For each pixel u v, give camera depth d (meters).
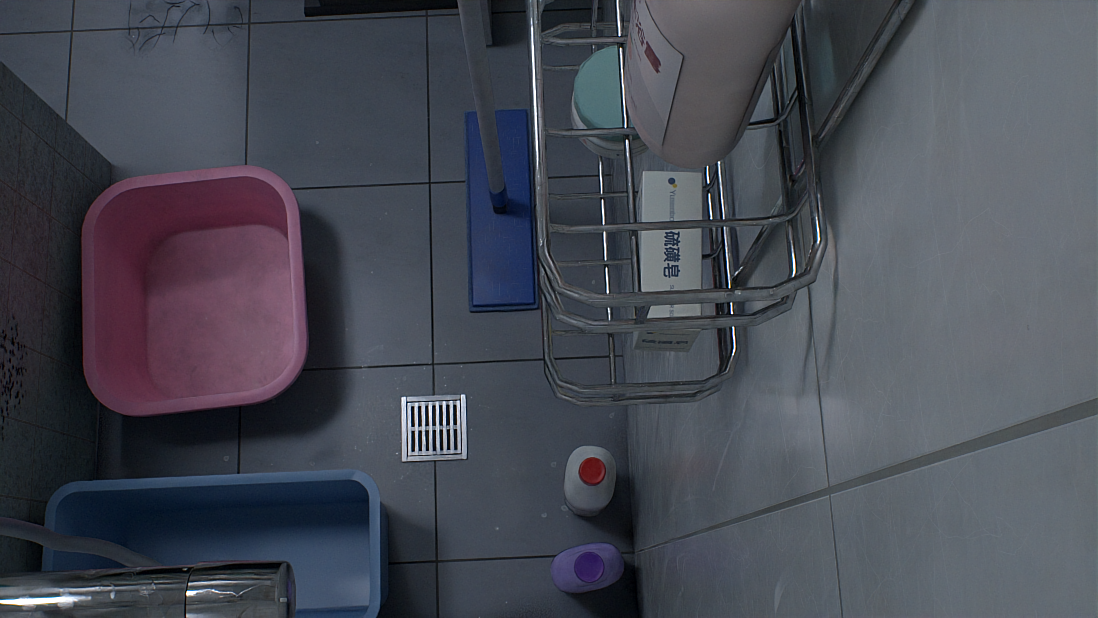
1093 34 0.229
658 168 1.073
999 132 0.277
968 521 0.309
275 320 1.715
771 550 0.594
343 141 1.790
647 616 1.445
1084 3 0.232
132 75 1.821
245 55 1.828
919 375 0.345
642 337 0.638
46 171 1.547
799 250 0.473
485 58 1.237
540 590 1.617
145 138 1.794
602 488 1.446
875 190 0.382
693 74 0.392
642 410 1.382
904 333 0.358
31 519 1.457
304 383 1.694
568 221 1.754
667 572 1.158
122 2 1.853
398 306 1.723
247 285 1.729
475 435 1.673
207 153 1.787
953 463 0.319
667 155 0.469
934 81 0.321
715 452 0.782
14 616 0.579
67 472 1.571
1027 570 0.272
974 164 0.294
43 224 1.530
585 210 1.758
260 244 1.745
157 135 1.795
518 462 1.663
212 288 1.728
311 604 1.610
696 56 0.379
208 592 0.580
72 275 1.617
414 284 1.731
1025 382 0.268
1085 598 0.243
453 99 1.806
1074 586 0.248
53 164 1.570
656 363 1.178
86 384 1.649
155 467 1.665
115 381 1.584
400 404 1.685
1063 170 0.244
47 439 1.513
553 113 1.799
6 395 1.404
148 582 0.587
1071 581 0.249
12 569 1.400
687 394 0.669
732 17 0.356
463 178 1.773
